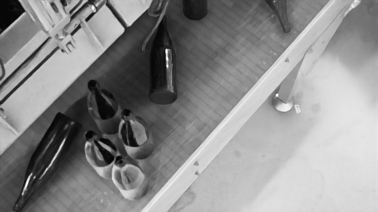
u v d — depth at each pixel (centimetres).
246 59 179.3
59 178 167.8
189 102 174.9
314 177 281.5
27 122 133.8
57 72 134.5
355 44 305.9
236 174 283.3
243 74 177.5
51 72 133.6
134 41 182.7
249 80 176.8
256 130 290.9
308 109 293.9
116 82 177.9
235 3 186.4
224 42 181.6
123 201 164.9
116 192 165.9
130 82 177.8
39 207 165.0
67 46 122.4
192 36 182.7
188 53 180.6
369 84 297.7
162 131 171.9
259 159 285.6
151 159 169.0
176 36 182.8
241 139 289.5
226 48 180.8
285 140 288.6
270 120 292.5
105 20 138.1
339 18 214.8
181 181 176.2
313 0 185.9
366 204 276.1
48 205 165.1
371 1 314.7
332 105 294.3
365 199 277.0
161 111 174.1
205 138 170.7
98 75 178.9
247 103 179.6
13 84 124.8
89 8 130.4
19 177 168.3
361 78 299.0
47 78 133.4
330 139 288.0
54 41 126.4
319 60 303.3
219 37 182.2
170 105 174.7
